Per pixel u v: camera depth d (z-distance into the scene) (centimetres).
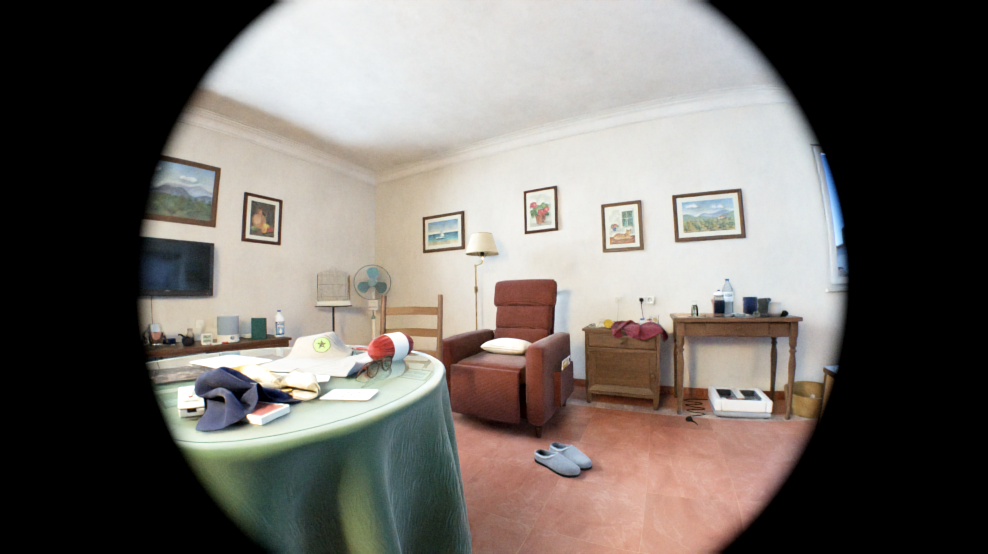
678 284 257.8
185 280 224.3
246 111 246.3
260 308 293.7
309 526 42.3
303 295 336.7
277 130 286.7
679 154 258.1
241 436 38.4
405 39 187.3
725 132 239.9
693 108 249.8
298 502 40.4
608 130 287.5
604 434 190.4
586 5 160.9
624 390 235.6
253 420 42.4
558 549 98.6
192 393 46.8
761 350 225.7
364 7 157.6
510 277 332.4
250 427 42.1
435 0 157.6
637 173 275.0
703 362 246.5
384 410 51.2
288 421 45.6
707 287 247.0
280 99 237.4
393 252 414.4
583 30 181.3
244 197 278.9
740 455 146.9
